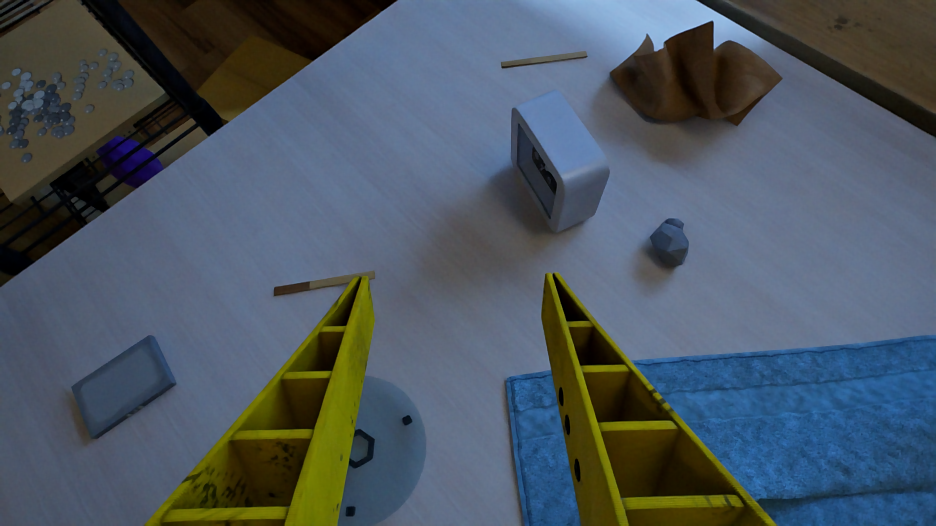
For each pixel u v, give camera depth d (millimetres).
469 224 555
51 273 566
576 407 105
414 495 451
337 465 104
